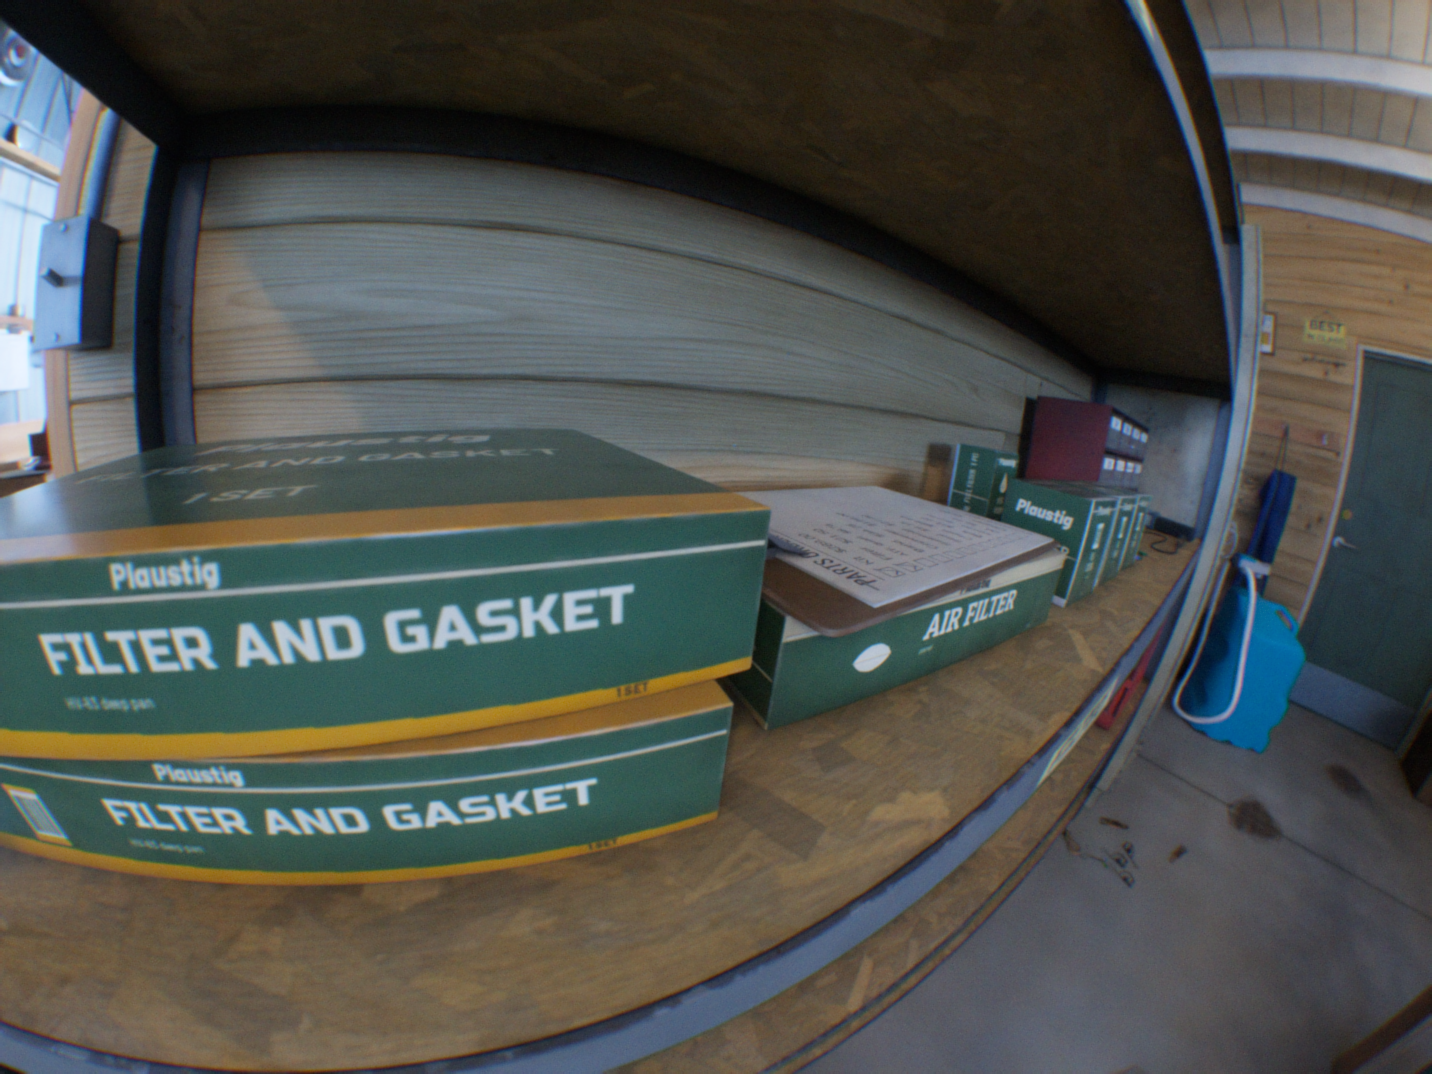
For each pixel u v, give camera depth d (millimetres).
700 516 128
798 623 193
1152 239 309
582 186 349
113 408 190
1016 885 749
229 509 87
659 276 411
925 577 231
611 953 97
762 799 164
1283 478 1340
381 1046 52
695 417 473
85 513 64
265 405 272
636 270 399
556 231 355
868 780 175
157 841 60
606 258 382
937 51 182
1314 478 1204
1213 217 208
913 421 643
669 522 124
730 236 431
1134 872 774
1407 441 719
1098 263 417
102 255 138
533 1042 66
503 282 346
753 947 102
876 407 598
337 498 108
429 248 306
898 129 282
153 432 210
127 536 59
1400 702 682
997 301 674
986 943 698
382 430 331
